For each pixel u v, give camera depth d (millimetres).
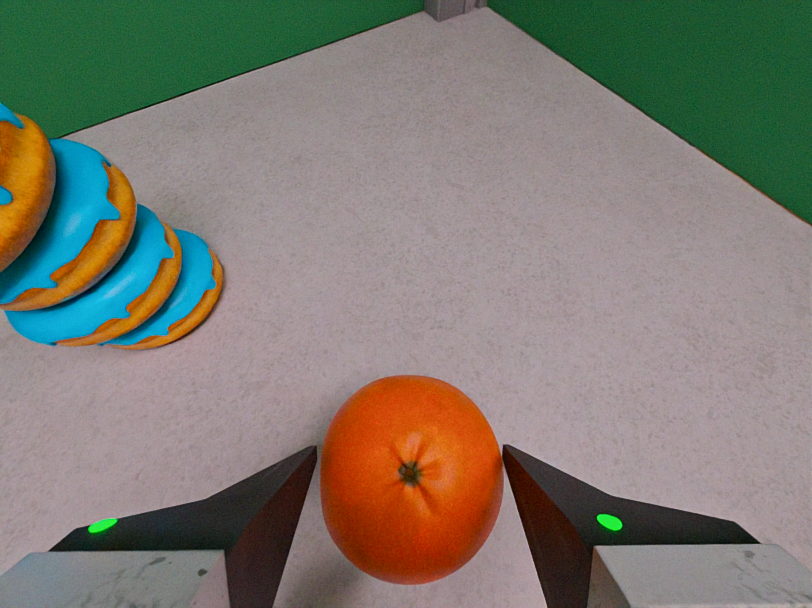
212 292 239
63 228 151
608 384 222
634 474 198
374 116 346
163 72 344
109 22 298
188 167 318
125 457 207
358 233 280
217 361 233
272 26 364
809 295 248
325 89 368
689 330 237
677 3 279
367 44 406
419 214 288
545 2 373
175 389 225
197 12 324
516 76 373
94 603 53
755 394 217
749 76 264
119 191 174
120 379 228
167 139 336
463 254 269
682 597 54
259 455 206
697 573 58
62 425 216
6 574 58
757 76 260
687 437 206
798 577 58
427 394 121
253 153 325
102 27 298
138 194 303
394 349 235
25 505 196
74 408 220
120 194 174
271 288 258
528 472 99
